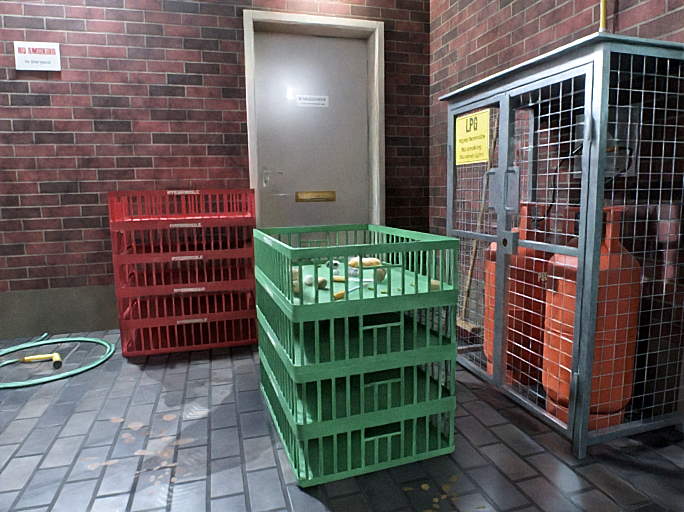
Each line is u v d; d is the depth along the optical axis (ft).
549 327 5.495
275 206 10.774
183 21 9.171
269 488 4.328
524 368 6.448
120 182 9.228
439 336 4.579
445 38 10.009
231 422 5.605
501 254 5.780
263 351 6.015
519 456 4.764
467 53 9.197
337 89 10.834
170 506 4.079
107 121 9.015
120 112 9.061
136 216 9.223
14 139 8.591
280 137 10.601
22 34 8.402
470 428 5.361
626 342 4.721
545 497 4.106
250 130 9.780
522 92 5.232
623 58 4.711
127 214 9.104
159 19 9.041
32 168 8.742
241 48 9.557
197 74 9.379
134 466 4.696
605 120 4.224
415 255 4.363
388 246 4.252
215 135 9.636
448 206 7.085
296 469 4.447
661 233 5.353
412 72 10.699
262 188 10.634
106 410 5.942
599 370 5.076
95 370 7.319
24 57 8.450
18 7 8.325
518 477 4.412
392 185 10.919
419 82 10.780
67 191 8.970
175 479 4.472
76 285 9.235
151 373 7.178
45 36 8.515
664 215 5.302
